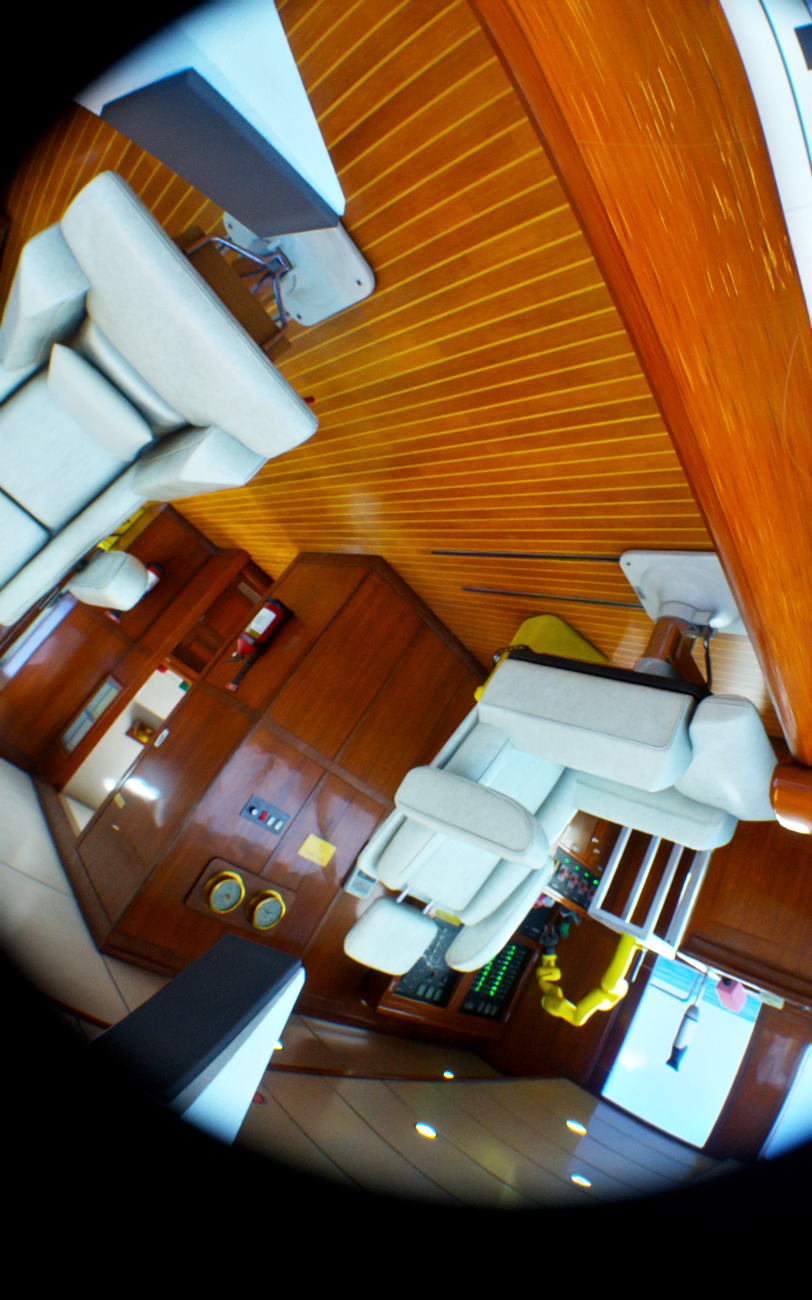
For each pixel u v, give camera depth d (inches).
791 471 7.25
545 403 57.53
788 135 4.35
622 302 6.67
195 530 162.97
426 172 43.12
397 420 72.22
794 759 14.87
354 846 108.65
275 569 155.14
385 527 99.28
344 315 61.24
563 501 68.91
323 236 51.24
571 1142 85.42
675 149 4.95
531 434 62.21
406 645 116.73
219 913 87.49
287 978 2.78
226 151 2.14
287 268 51.07
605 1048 125.20
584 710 52.13
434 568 103.06
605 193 5.61
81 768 140.70
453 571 100.14
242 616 157.02
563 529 73.59
